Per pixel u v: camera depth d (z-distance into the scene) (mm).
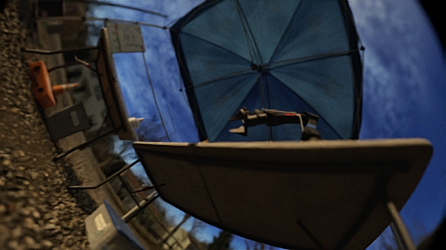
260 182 457
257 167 409
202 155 574
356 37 757
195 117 2748
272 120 623
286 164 357
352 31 783
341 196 283
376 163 188
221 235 16617
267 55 2061
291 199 405
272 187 435
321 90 1548
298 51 1584
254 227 605
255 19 1633
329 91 1450
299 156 335
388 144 162
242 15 1666
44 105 571
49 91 565
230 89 2579
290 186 389
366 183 220
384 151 170
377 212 203
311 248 433
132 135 1061
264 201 484
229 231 738
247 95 2590
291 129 2063
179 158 649
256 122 612
